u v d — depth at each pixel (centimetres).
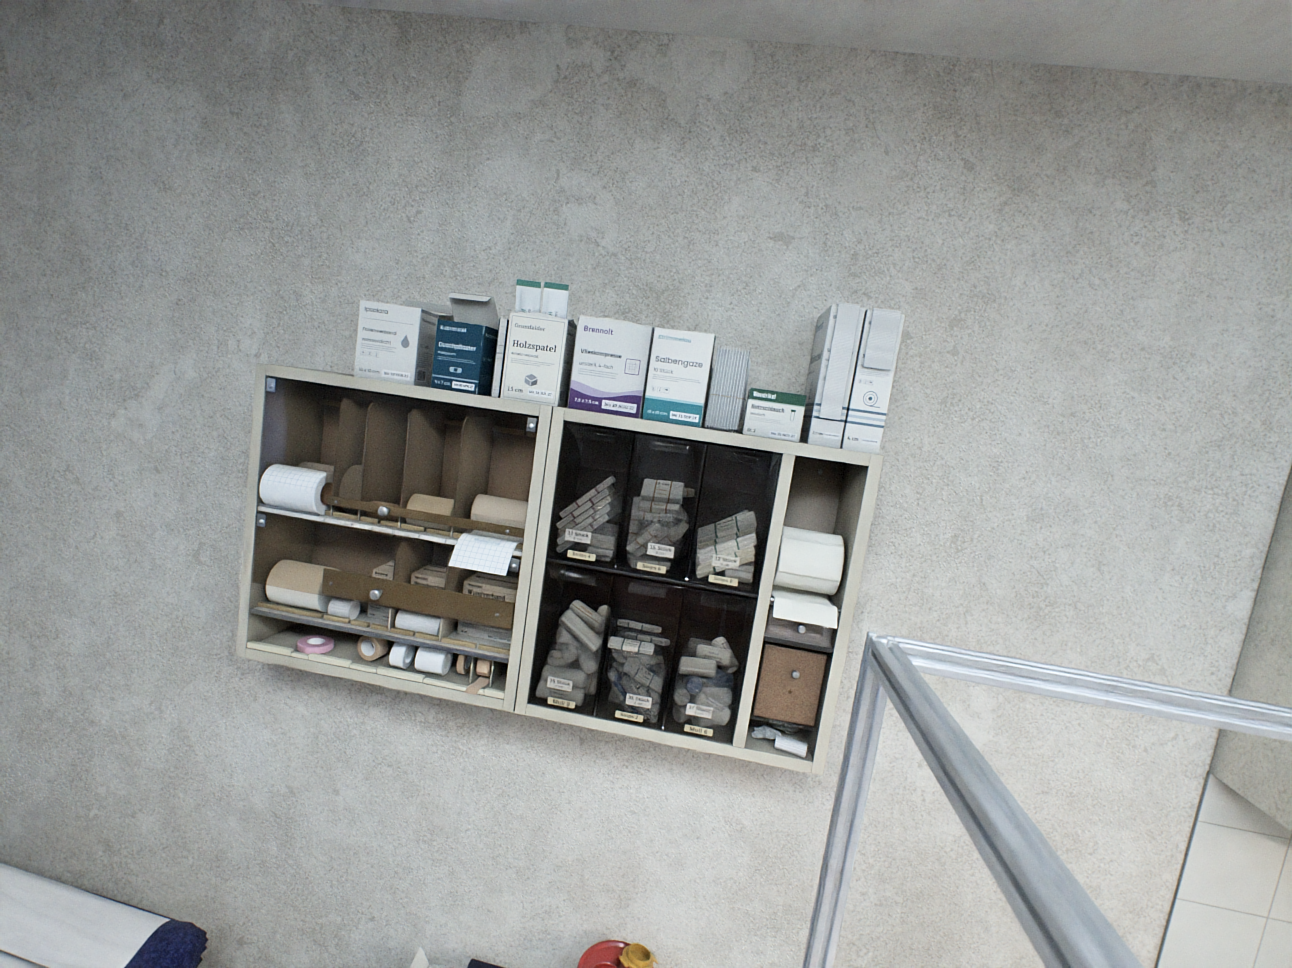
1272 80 100.2
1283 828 111.2
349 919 137.7
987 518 112.8
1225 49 94.8
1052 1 90.1
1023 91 105.1
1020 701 115.3
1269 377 105.0
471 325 103.5
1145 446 108.4
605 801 127.4
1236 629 109.6
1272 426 105.7
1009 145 106.2
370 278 122.4
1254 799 102.6
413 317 105.8
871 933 123.3
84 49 124.8
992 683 48.9
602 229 116.0
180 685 137.0
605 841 128.3
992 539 113.0
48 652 140.3
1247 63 97.1
